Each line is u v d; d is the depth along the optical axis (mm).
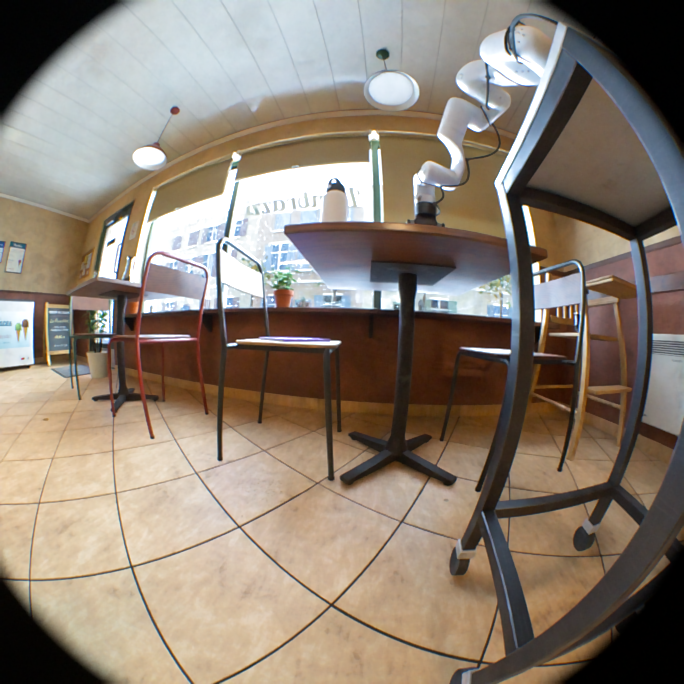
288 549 381
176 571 237
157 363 1656
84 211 1677
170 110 867
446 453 836
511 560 149
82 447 487
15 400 429
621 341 507
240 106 1087
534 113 91
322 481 675
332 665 106
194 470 630
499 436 281
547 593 119
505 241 407
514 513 248
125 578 153
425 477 680
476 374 1246
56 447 389
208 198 1513
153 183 1633
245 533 411
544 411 1151
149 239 1785
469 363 1252
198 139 1361
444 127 424
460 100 334
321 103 1157
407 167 1259
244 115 1203
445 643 118
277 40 501
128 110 641
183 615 143
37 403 571
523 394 251
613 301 544
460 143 446
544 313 910
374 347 1346
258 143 1403
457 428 1090
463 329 1249
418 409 1315
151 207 1660
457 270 659
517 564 235
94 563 134
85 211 1691
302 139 1333
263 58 643
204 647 94
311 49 610
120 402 968
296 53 637
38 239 1070
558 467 515
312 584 288
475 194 1187
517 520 372
